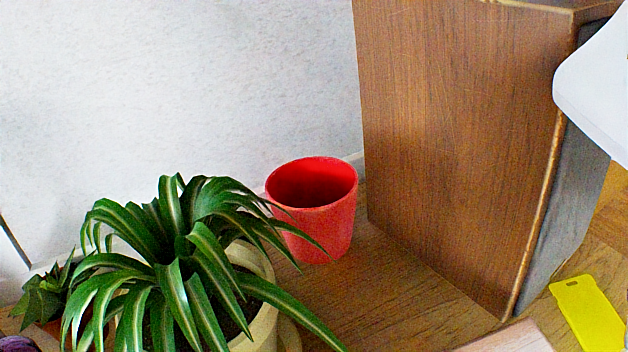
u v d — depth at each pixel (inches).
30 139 14.60
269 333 9.76
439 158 12.58
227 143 18.72
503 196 10.50
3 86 13.20
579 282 12.71
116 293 16.75
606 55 4.42
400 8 11.52
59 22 13.26
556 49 7.39
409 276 15.39
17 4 12.18
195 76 16.68
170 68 16.07
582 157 9.14
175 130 17.36
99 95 15.23
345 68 19.58
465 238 12.68
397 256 16.56
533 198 9.47
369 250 17.22
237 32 16.59
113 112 15.80
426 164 13.32
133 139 16.69
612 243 41.01
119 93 15.58
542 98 8.23
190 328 7.19
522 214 10.01
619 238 41.33
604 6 7.60
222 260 7.80
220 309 10.76
